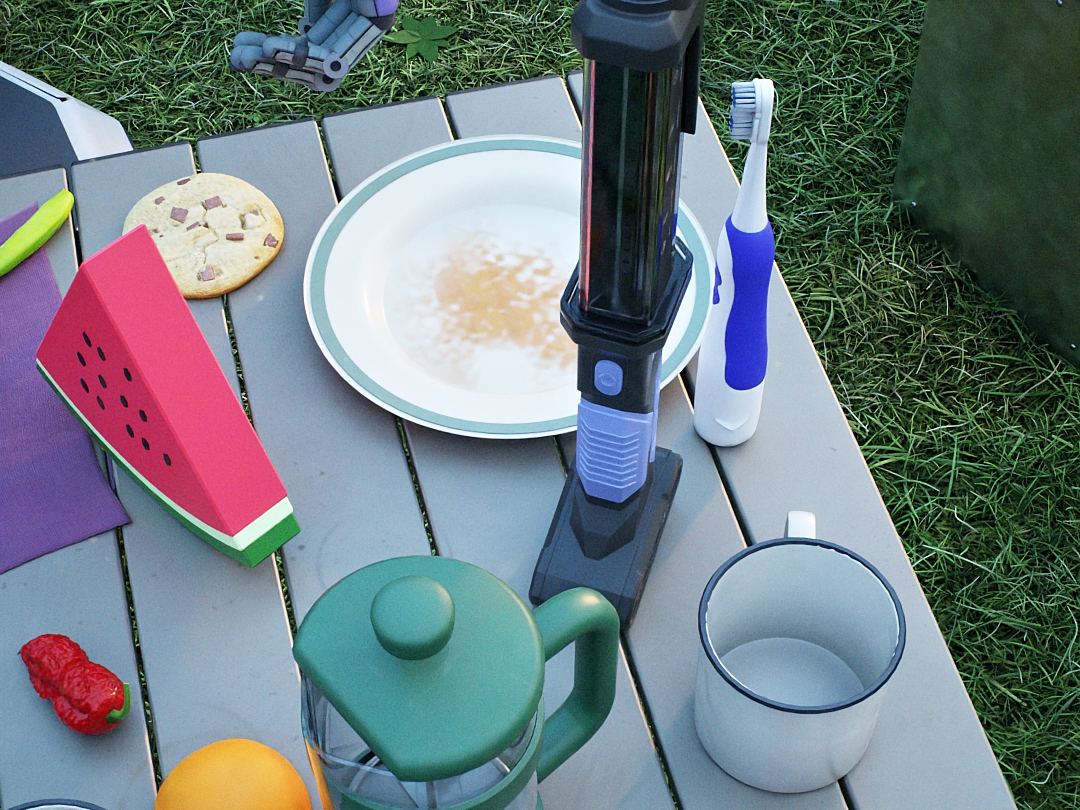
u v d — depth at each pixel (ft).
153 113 7.072
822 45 7.296
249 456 2.926
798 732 2.662
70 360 3.019
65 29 7.378
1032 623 5.635
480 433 3.157
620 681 2.940
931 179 6.448
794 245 6.616
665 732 2.886
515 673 2.296
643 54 2.188
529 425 3.168
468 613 2.342
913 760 2.853
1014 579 5.796
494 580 2.381
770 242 2.854
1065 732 5.467
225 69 7.219
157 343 2.804
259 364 3.328
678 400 3.277
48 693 2.868
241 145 3.664
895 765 2.848
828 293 6.494
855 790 2.823
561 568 2.965
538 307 3.386
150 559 3.079
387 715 2.259
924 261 6.601
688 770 2.846
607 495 2.914
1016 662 5.616
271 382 3.303
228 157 3.644
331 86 3.379
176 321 2.817
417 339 3.344
